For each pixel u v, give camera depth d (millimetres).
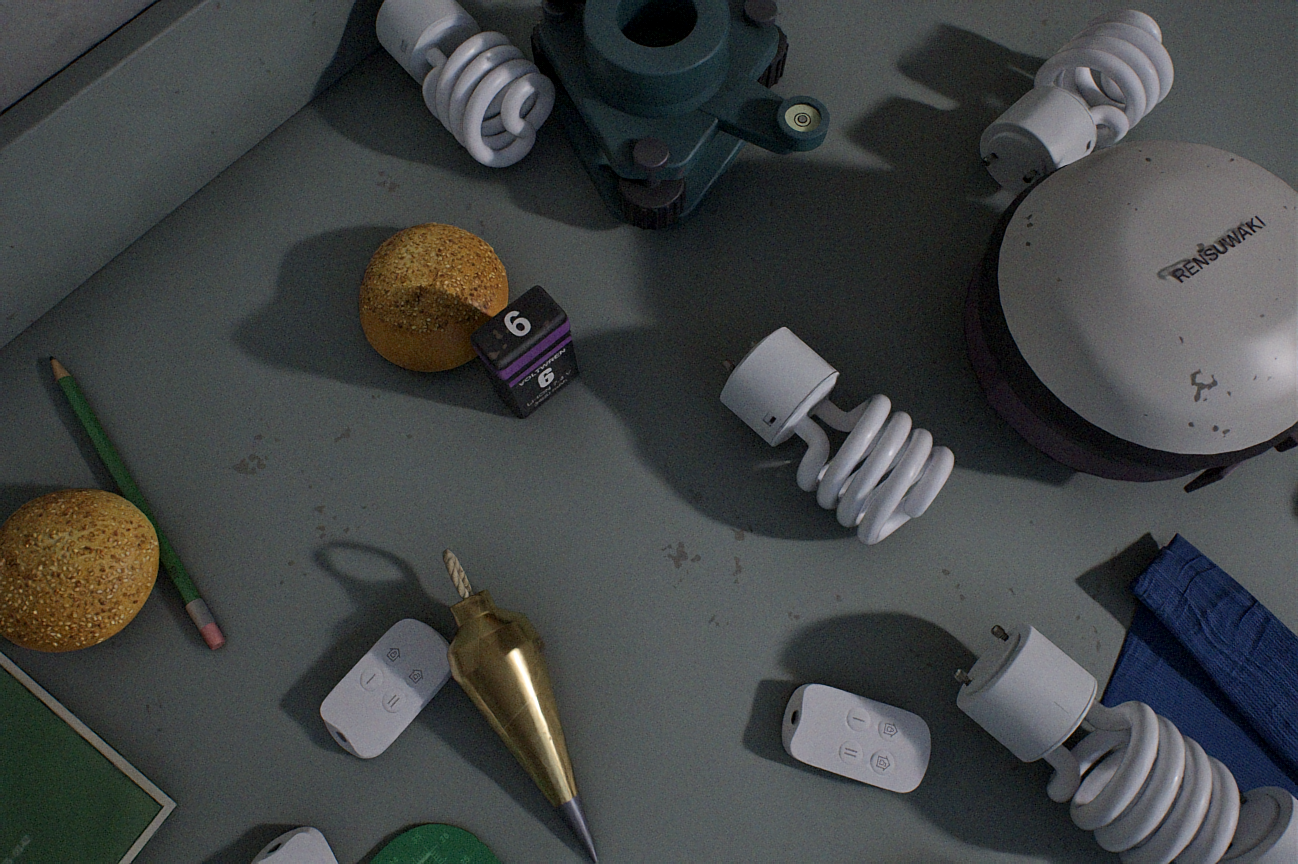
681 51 397
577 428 424
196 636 392
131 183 432
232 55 428
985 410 426
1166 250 331
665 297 447
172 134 432
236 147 468
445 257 415
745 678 386
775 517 409
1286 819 322
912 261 453
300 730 379
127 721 381
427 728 379
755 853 363
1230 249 329
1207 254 328
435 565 403
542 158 475
